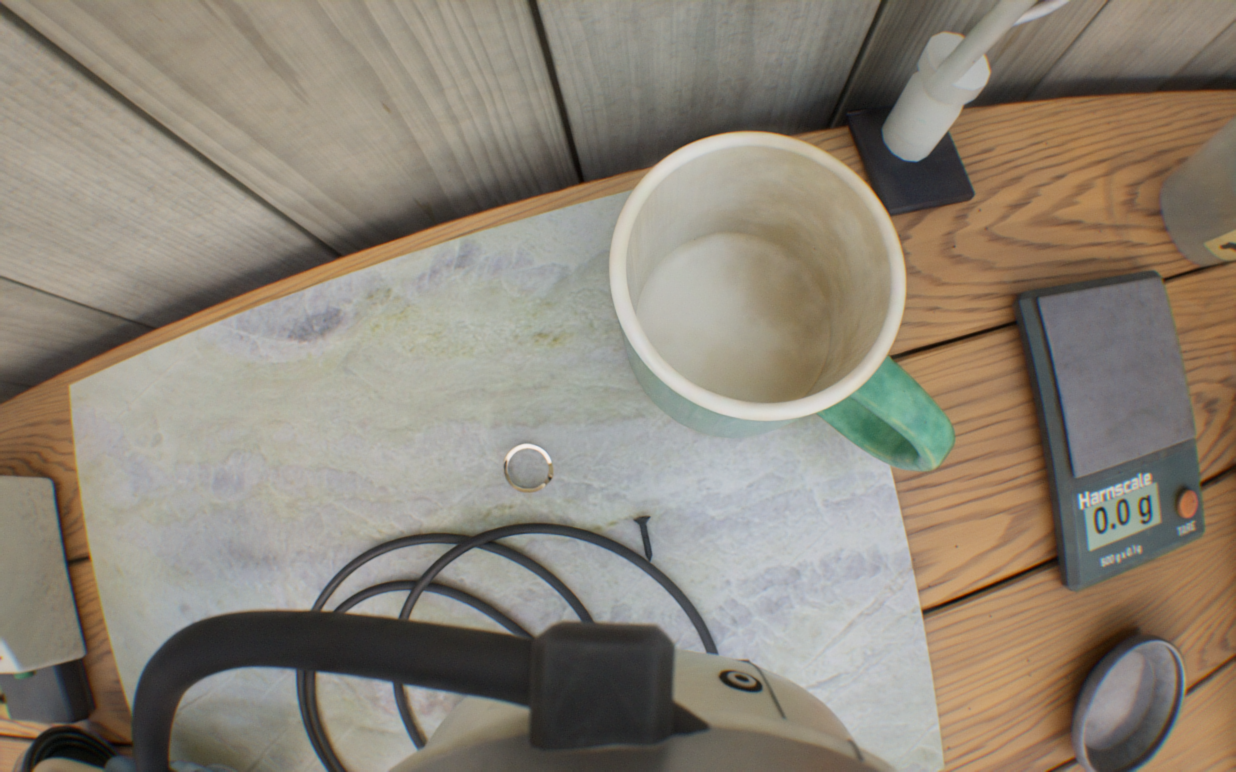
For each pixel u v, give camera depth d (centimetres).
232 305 31.2
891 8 23.7
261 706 28.6
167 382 30.9
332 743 28.1
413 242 30.7
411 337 30.0
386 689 28.3
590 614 28.1
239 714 28.6
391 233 35.1
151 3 13.9
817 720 8.9
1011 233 28.7
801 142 20.0
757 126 33.1
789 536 27.8
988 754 25.8
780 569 27.7
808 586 27.5
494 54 22.5
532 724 5.4
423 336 30.0
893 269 19.4
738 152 20.7
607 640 5.5
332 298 30.6
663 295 28.6
